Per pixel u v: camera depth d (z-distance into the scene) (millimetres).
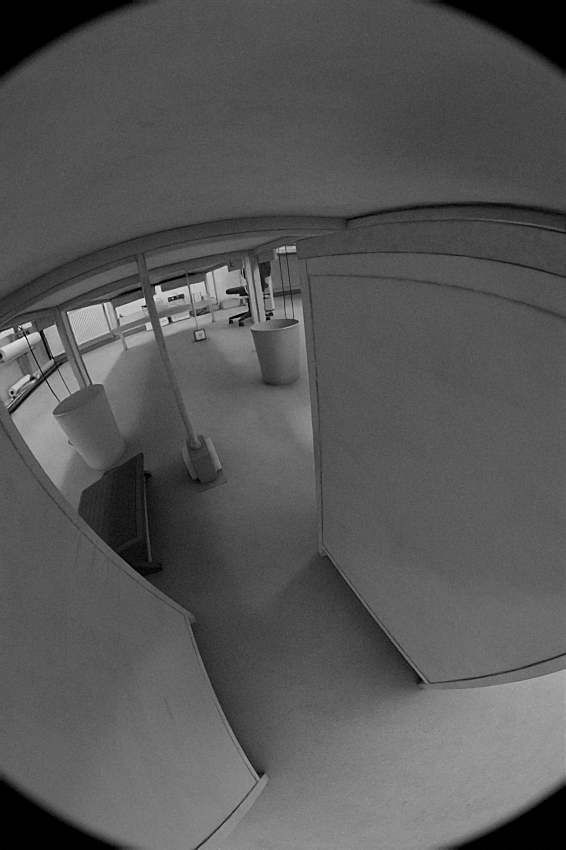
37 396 2129
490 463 125
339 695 288
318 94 75
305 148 172
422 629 236
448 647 189
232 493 749
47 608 110
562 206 121
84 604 160
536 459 94
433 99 55
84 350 3673
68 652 100
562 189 84
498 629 123
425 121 88
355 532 343
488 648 131
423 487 190
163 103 61
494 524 128
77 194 135
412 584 239
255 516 672
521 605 104
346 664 340
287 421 1035
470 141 94
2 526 103
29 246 179
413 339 153
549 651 69
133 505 578
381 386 201
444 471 164
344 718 246
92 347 3731
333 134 139
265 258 1231
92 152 82
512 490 112
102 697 93
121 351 2870
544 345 74
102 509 603
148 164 142
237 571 539
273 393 1250
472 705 191
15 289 305
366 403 228
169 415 1200
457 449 148
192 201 301
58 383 2334
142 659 188
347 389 249
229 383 1418
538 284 64
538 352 79
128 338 3712
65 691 66
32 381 2429
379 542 286
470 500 146
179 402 675
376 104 80
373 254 148
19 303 335
